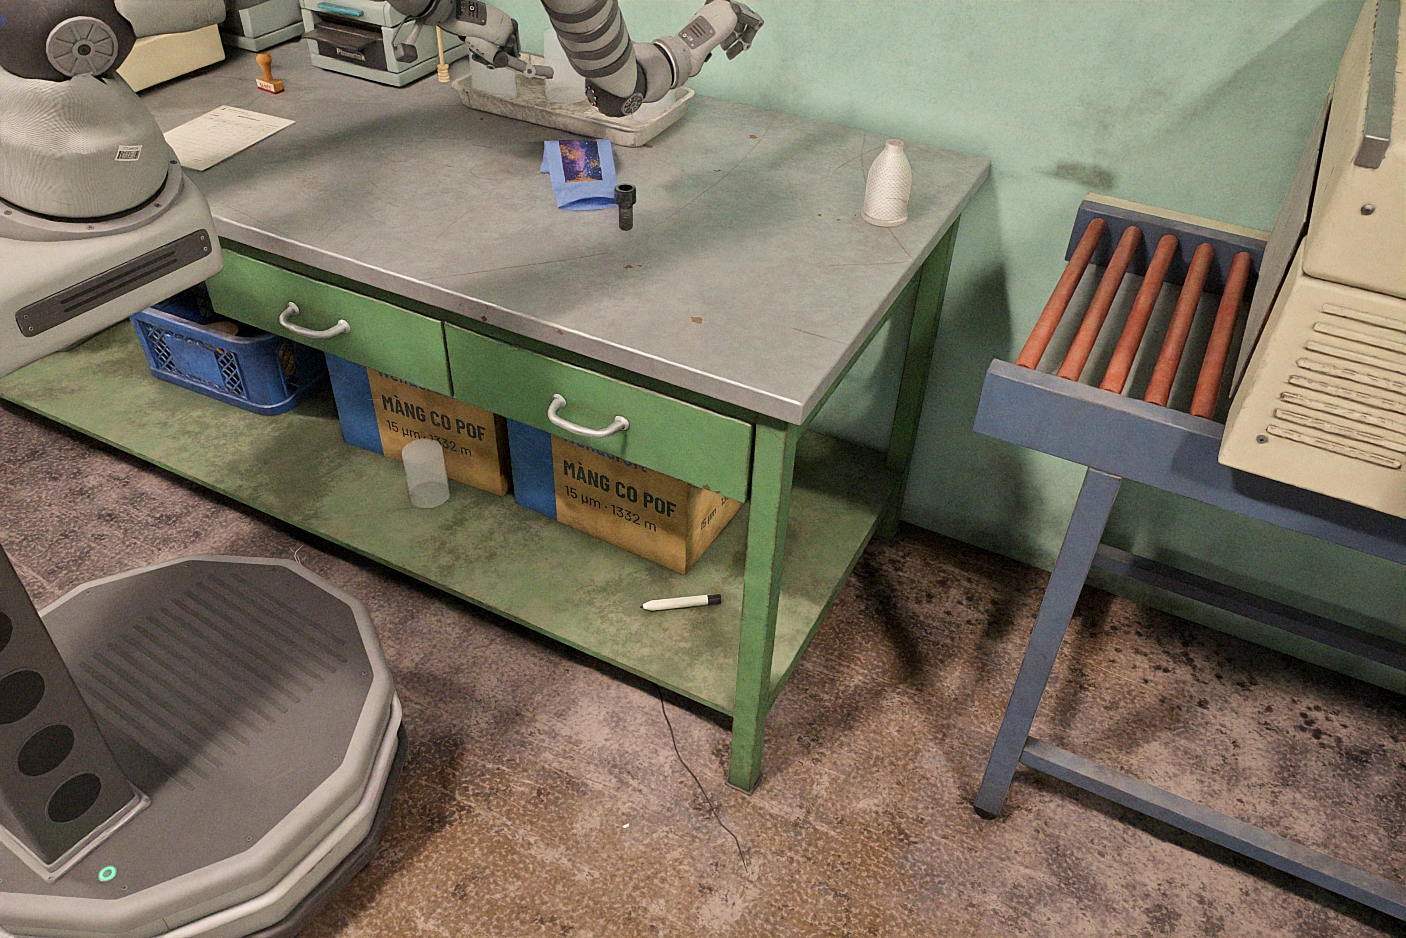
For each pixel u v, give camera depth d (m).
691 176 1.639
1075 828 1.706
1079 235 1.610
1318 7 1.415
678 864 1.640
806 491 2.030
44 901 1.296
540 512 1.959
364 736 1.493
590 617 1.772
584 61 1.260
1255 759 1.816
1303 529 1.178
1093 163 1.662
